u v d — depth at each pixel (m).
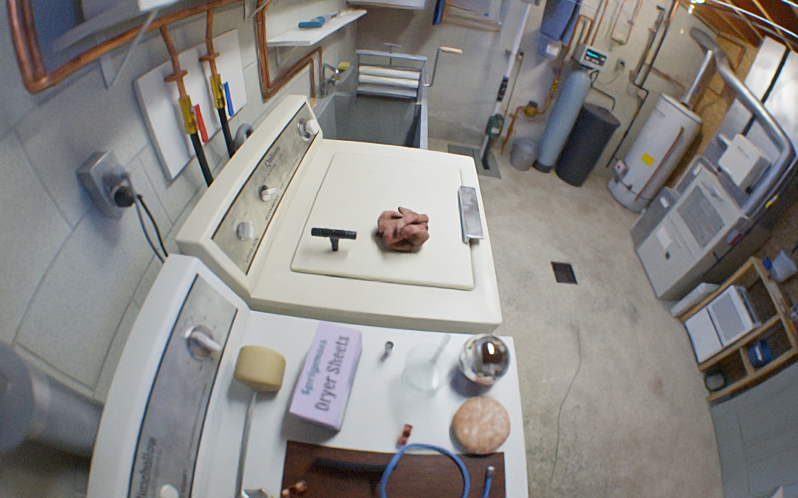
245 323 0.555
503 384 0.561
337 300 0.630
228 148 0.686
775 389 0.880
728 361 1.593
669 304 2.003
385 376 0.543
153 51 0.348
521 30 1.914
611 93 2.341
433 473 0.439
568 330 1.730
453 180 0.961
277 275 0.644
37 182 0.185
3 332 0.128
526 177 2.758
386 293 0.659
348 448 0.448
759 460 0.797
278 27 0.828
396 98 1.483
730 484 0.937
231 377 0.484
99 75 0.246
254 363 0.434
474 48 2.195
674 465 1.161
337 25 1.022
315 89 1.442
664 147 2.151
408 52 2.253
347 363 0.455
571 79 2.131
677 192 2.018
